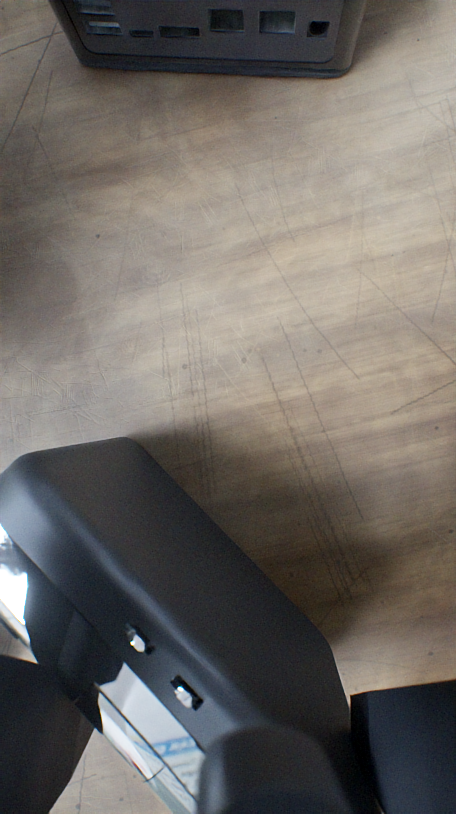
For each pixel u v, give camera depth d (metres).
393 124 0.166
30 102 0.173
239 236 0.167
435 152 0.165
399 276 0.164
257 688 0.087
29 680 0.074
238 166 0.168
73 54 0.174
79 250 0.170
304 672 0.113
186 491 0.164
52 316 0.169
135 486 0.123
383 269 0.164
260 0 0.138
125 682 0.081
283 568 0.161
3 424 0.168
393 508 0.160
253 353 0.165
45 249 0.170
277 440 0.163
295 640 0.127
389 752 0.087
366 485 0.161
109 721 0.081
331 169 0.167
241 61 0.161
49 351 0.168
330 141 0.167
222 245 0.167
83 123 0.172
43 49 0.174
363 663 0.158
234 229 0.167
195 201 0.168
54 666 0.082
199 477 0.164
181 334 0.166
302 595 0.160
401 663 0.157
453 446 0.160
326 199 0.166
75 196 0.171
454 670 0.156
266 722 0.082
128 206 0.170
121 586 0.083
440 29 0.167
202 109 0.170
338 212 0.166
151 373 0.166
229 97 0.170
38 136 0.173
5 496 0.085
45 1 0.175
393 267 0.164
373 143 0.166
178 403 0.165
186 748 0.080
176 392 0.165
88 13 0.148
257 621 0.115
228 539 0.154
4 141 0.173
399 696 0.085
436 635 0.157
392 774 0.085
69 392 0.167
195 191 0.169
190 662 0.081
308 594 0.160
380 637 0.158
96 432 0.166
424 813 0.075
